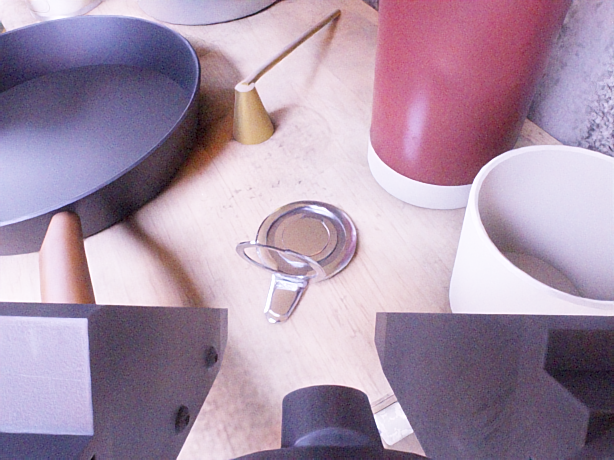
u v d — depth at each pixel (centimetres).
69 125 31.9
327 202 26.4
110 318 6.7
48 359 6.0
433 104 20.1
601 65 26.3
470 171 22.9
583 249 20.3
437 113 20.3
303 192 27.0
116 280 23.9
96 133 31.1
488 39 17.1
